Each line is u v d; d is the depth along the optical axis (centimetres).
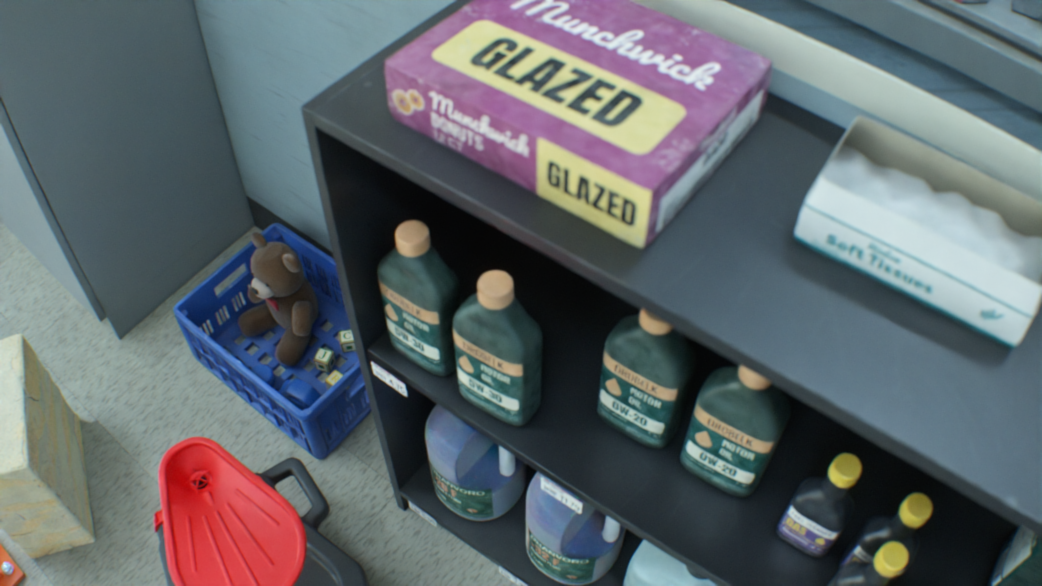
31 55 132.1
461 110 80.0
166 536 112.5
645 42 85.0
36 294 191.4
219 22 156.5
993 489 60.8
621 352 100.8
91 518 154.2
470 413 114.3
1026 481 61.0
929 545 100.6
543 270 130.0
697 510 105.2
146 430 168.5
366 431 169.9
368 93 90.8
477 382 109.6
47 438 143.9
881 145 78.4
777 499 105.8
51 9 131.1
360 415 169.4
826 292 73.6
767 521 103.9
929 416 65.3
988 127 76.5
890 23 84.1
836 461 89.4
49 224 152.7
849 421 66.5
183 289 192.7
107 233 166.6
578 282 128.6
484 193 81.1
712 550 101.6
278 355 174.6
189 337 171.6
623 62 82.8
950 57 81.8
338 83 92.0
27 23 128.3
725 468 102.7
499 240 133.8
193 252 191.3
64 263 164.4
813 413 113.9
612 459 110.0
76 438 162.5
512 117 77.3
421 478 153.8
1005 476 61.4
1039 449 62.8
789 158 84.6
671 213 78.0
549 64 82.4
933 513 103.5
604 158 73.9
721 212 79.7
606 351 103.1
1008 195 72.5
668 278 74.6
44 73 136.3
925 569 98.5
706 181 82.3
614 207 75.3
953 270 68.6
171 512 115.8
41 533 143.2
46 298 190.6
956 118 78.4
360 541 154.7
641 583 118.3
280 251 167.4
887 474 107.5
